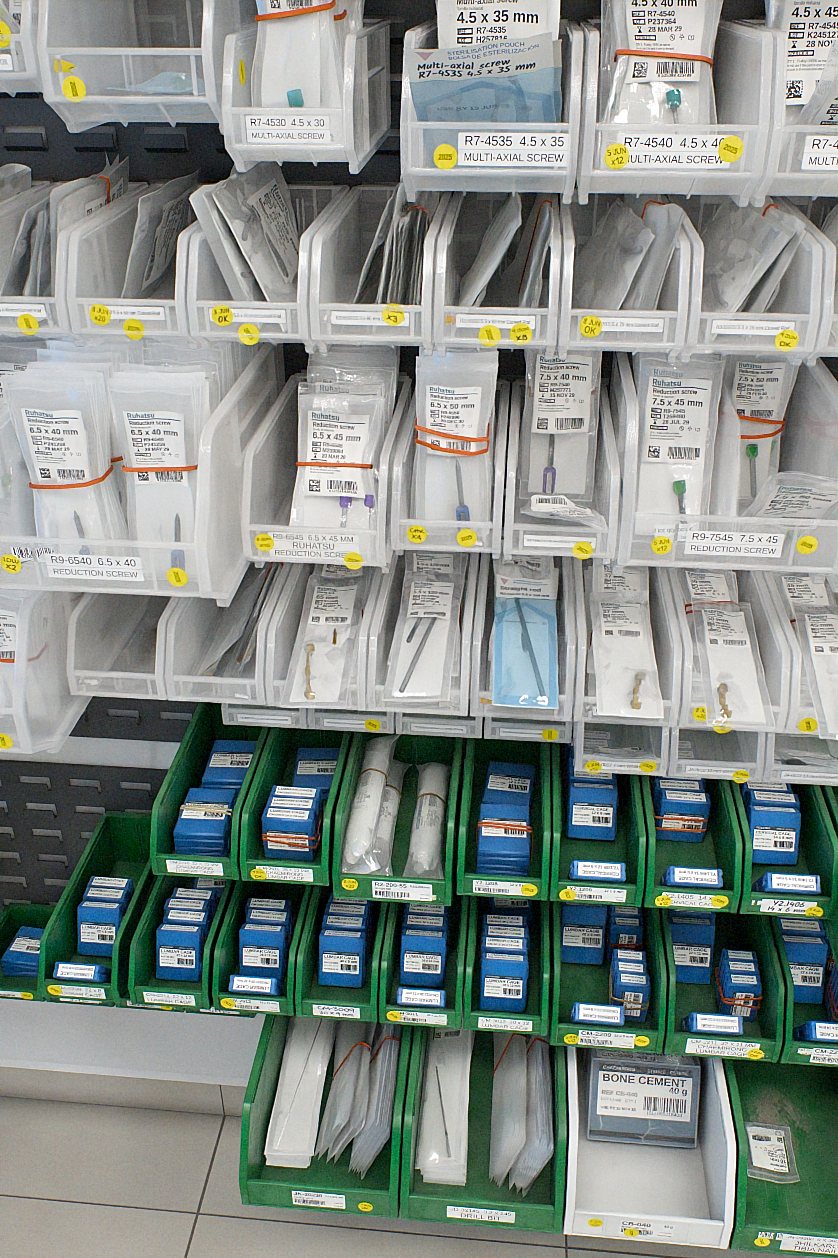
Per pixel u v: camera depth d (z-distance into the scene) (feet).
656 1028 4.471
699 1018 4.384
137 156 3.761
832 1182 4.917
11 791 5.303
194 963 4.731
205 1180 6.089
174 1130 6.353
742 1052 4.433
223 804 4.419
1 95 3.689
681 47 3.061
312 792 4.373
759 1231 4.501
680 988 4.835
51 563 3.189
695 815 4.346
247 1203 4.736
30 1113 6.450
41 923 5.680
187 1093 6.358
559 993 4.455
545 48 2.584
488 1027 4.503
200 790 4.495
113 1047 6.246
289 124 2.825
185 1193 6.021
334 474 3.572
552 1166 4.830
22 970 5.473
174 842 4.310
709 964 4.802
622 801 4.636
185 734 4.569
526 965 4.570
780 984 4.389
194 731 4.617
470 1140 5.098
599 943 4.895
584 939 4.898
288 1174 4.955
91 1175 6.113
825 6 3.095
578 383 3.652
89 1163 6.175
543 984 4.440
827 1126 5.156
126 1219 5.894
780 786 4.388
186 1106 6.422
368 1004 4.507
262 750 4.599
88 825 5.368
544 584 4.051
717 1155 4.688
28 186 3.707
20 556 3.188
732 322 2.973
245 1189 4.682
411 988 4.472
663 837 4.423
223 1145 6.270
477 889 4.119
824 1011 4.727
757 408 3.778
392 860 4.465
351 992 4.729
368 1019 4.550
